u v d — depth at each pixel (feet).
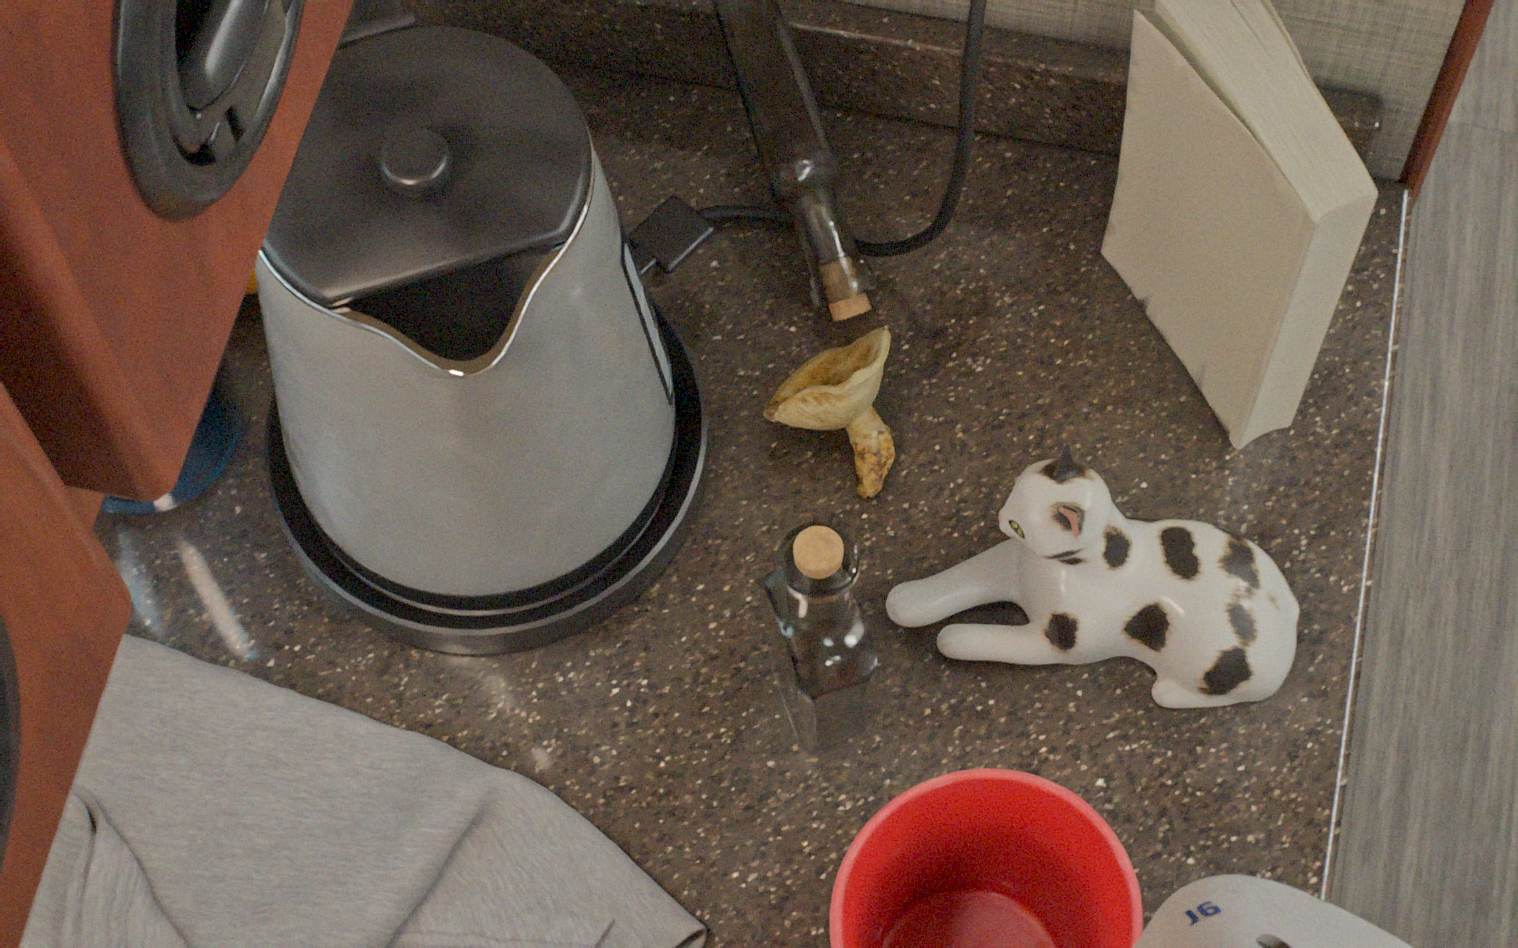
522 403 2.722
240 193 1.125
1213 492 3.227
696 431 3.203
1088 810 2.701
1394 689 6.256
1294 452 3.252
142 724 3.082
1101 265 3.390
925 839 2.814
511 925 2.952
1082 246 3.404
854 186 3.455
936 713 3.092
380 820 2.996
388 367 2.626
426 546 2.954
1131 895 2.658
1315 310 2.972
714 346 3.340
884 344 3.157
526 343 2.645
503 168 2.608
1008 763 3.059
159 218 1.028
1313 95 2.814
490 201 2.592
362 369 2.645
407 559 2.994
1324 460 3.246
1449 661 6.288
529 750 3.078
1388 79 3.263
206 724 3.075
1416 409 6.630
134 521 3.234
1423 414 6.622
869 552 3.196
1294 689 3.097
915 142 3.488
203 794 3.041
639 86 3.541
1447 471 6.541
